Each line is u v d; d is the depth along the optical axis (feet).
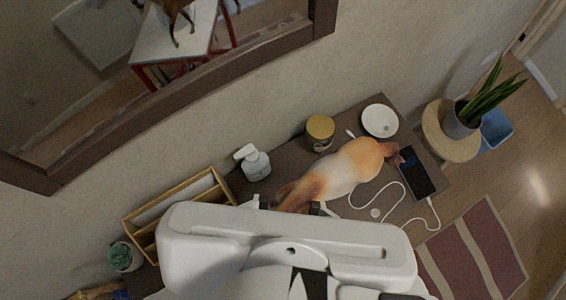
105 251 2.681
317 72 1.754
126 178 1.738
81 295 3.268
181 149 1.792
